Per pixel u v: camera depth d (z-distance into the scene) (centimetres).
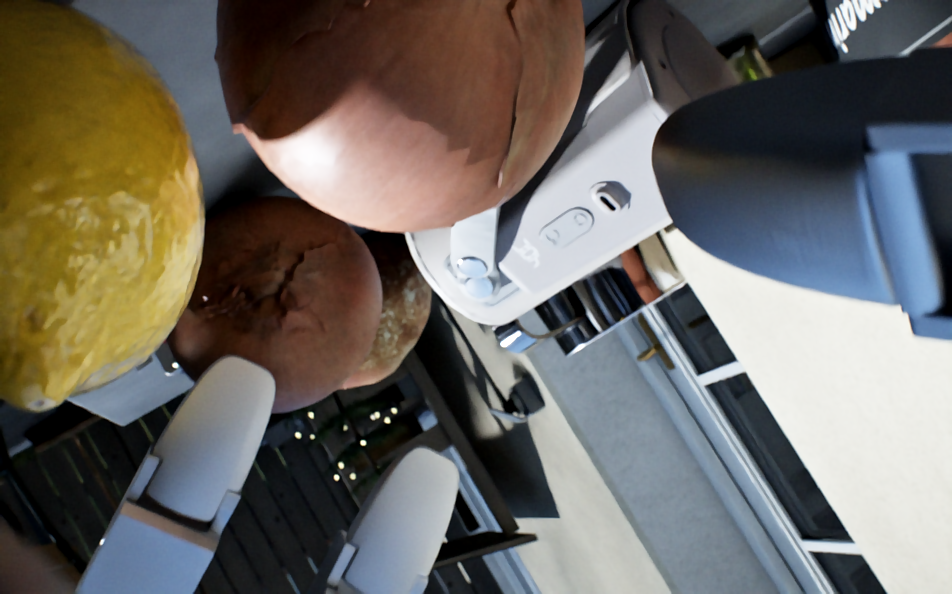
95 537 443.5
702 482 229.4
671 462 229.3
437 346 318.5
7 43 15.2
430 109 17.1
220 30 18.2
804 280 10.8
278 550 454.1
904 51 30.8
